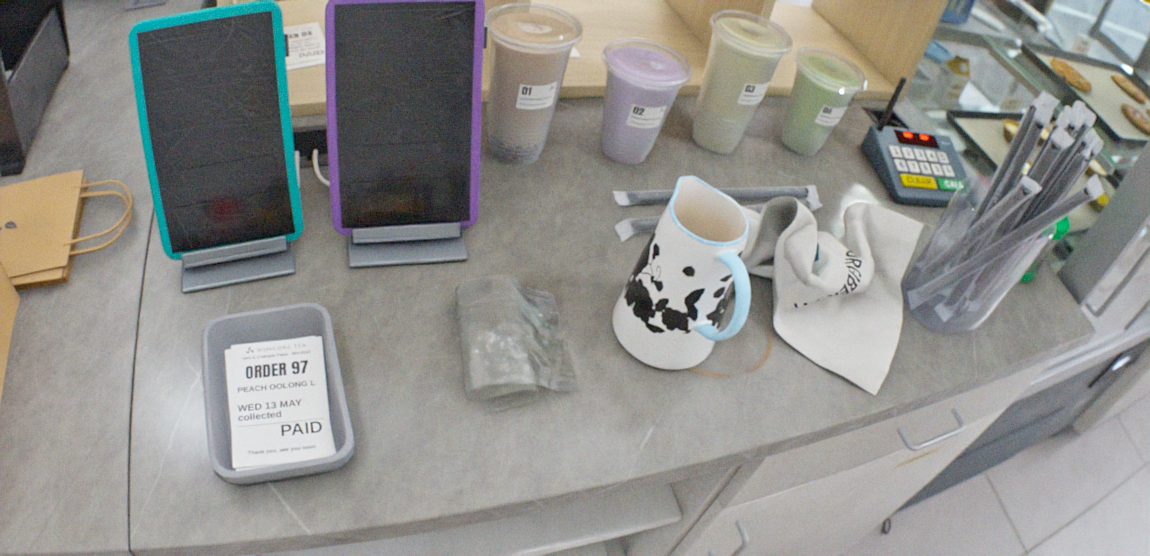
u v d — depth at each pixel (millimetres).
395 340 587
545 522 788
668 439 561
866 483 893
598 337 623
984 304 739
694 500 788
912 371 650
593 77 885
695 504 786
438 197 644
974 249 670
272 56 543
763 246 687
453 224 654
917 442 831
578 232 711
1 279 500
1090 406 1613
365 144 604
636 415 573
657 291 560
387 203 632
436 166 630
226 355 540
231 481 451
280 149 581
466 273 651
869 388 622
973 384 667
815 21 1160
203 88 531
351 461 504
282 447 494
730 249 522
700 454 555
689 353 593
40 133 696
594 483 525
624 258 695
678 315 562
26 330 516
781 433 580
